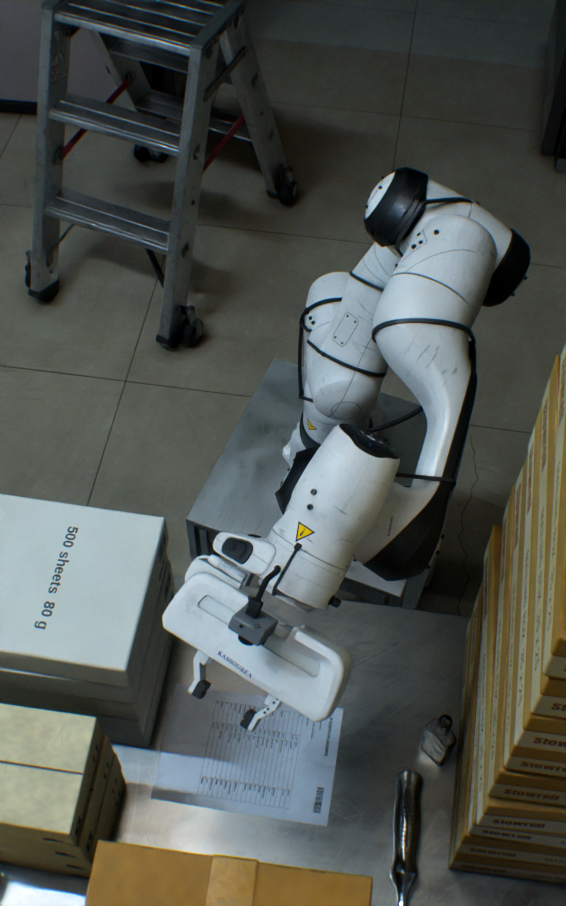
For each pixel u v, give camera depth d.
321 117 3.410
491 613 1.256
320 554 1.067
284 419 1.984
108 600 1.301
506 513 1.290
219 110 2.973
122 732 1.434
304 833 1.408
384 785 1.445
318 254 3.059
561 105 3.147
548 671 0.865
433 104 3.454
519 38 3.675
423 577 2.318
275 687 1.089
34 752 1.224
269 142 2.945
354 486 1.063
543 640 0.923
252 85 2.685
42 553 1.337
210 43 2.380
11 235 3.103
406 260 1.234
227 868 1.131
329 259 3.048
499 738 1.096
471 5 3.789
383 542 1.151
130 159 3.292
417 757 1.468
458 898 1.360
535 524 1.062
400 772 1.428
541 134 3.356
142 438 2.694
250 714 1.103
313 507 1.068
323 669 1.078
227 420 2.726
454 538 2.534
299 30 3.686
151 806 1.428
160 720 1.497
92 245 3.079
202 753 1.470
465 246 1.219
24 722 1.244
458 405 1.201
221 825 1.414
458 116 3.420
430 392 1.208
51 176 2.721
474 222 1.239
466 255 1.216
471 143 3.344
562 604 0.830
